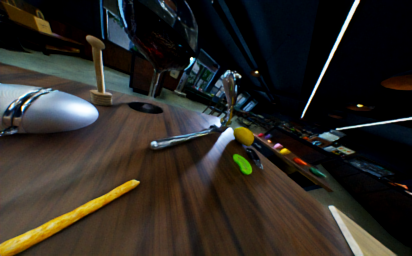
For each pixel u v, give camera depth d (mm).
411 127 2135
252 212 88
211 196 84
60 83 129
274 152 1018
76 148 69
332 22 1263
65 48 1841
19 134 62
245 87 5752
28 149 58
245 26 1981
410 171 4195
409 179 4072
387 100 2014
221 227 67
